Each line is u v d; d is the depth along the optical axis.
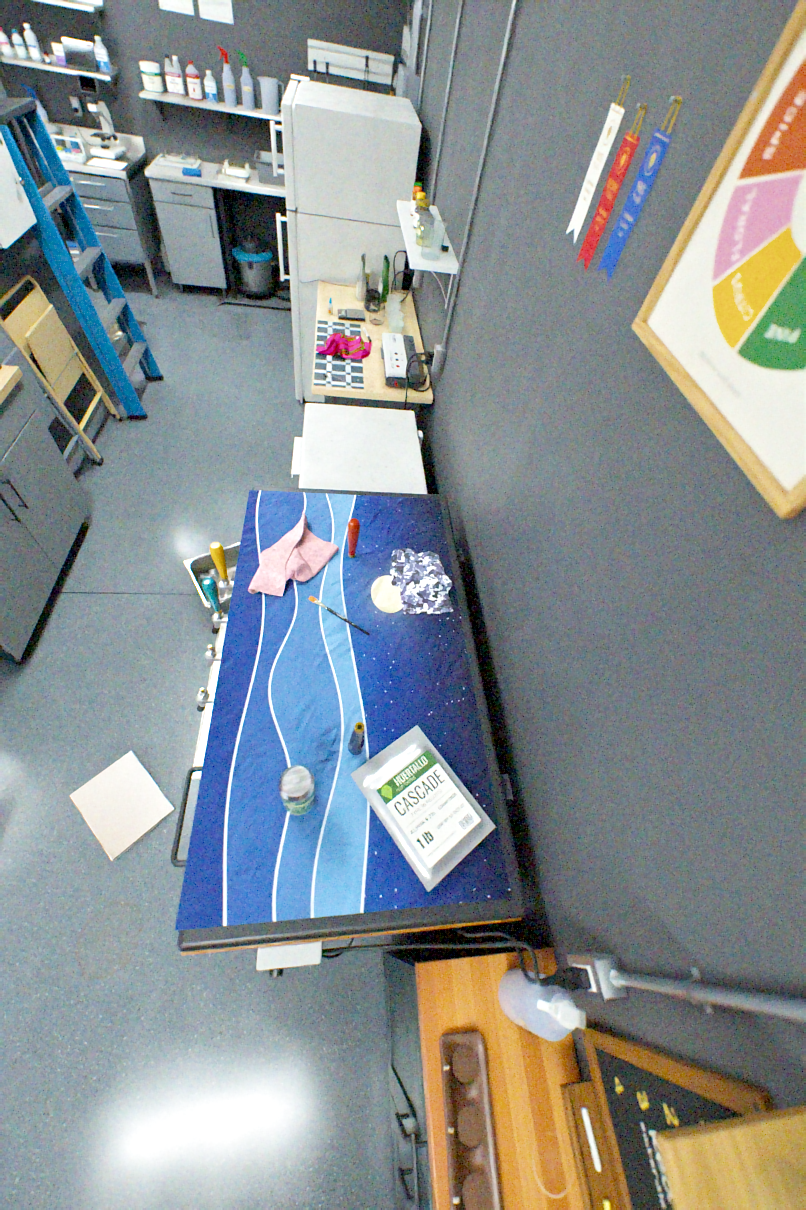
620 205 0.815
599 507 0.862
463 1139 0.809
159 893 1.670
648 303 0.714
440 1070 0.863
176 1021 1.483
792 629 0.499
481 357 1.563
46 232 2.366
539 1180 0.799
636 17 0.780
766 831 0.525
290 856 0.916
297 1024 1.517
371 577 1.359
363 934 0.913
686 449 0.653
